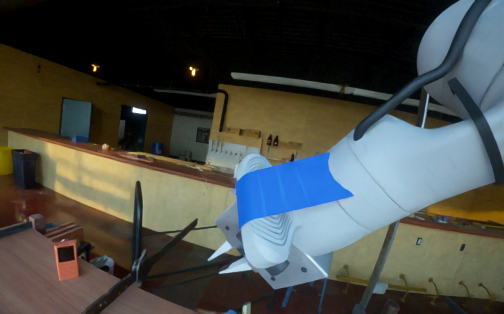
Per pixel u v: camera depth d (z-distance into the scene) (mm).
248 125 4568
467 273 1842
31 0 1705
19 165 2735
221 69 6199
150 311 489
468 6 64
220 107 4669
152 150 8895
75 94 5006
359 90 3085
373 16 2050
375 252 2086
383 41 3086
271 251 96
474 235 1803
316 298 1869
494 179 65
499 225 1887
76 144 3000
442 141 67
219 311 1543
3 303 343
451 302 596
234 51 4749
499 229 1868
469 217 3609
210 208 2463
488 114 53
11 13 2897
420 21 2270
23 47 3320
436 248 1924
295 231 131
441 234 1901
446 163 68
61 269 488
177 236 867
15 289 390
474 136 57
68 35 4299
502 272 1731
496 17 54
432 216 2206
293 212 128
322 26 3104
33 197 2650
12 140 3393
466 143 60
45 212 2357
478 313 1570
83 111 4847
